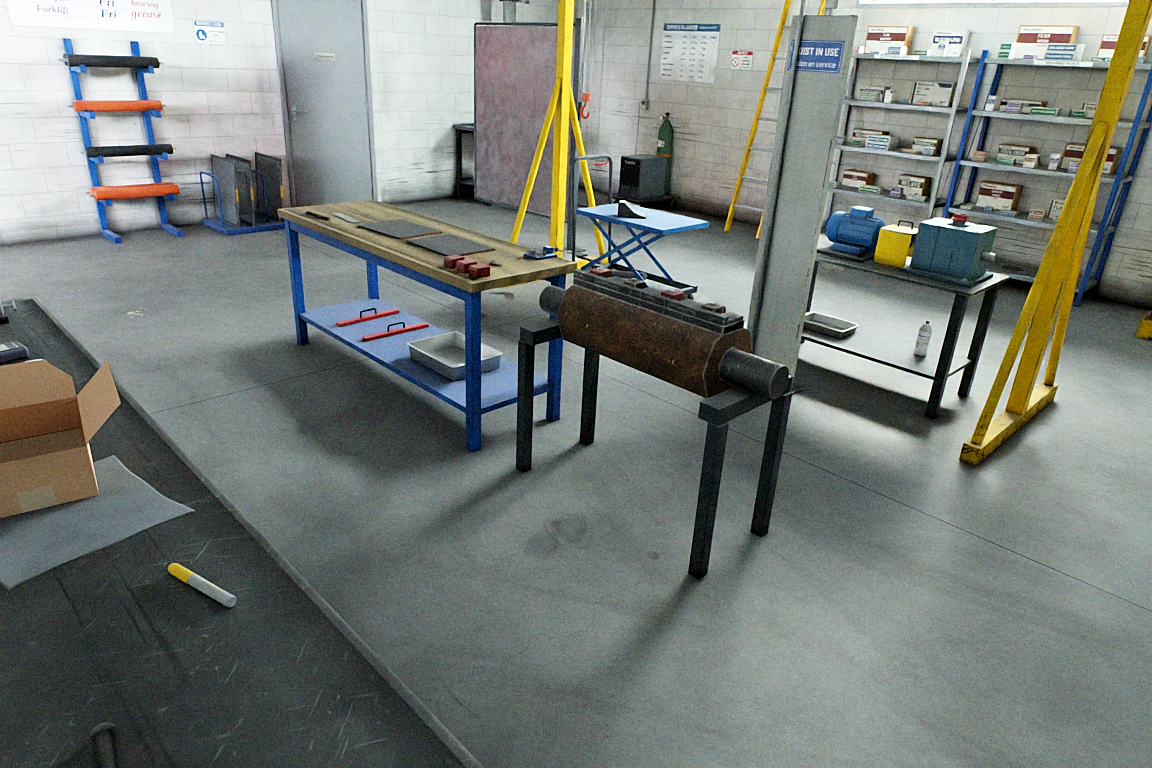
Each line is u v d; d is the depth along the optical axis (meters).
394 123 8.362
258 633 1.068
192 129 6.971
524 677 2.196
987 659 2.352
